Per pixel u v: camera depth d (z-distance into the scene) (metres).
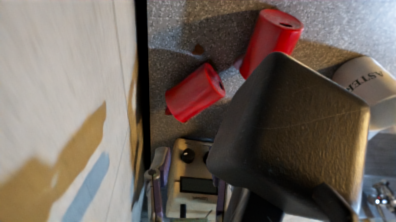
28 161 0.096
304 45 0.345
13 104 0.084
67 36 0.122
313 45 0.345
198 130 0.490
